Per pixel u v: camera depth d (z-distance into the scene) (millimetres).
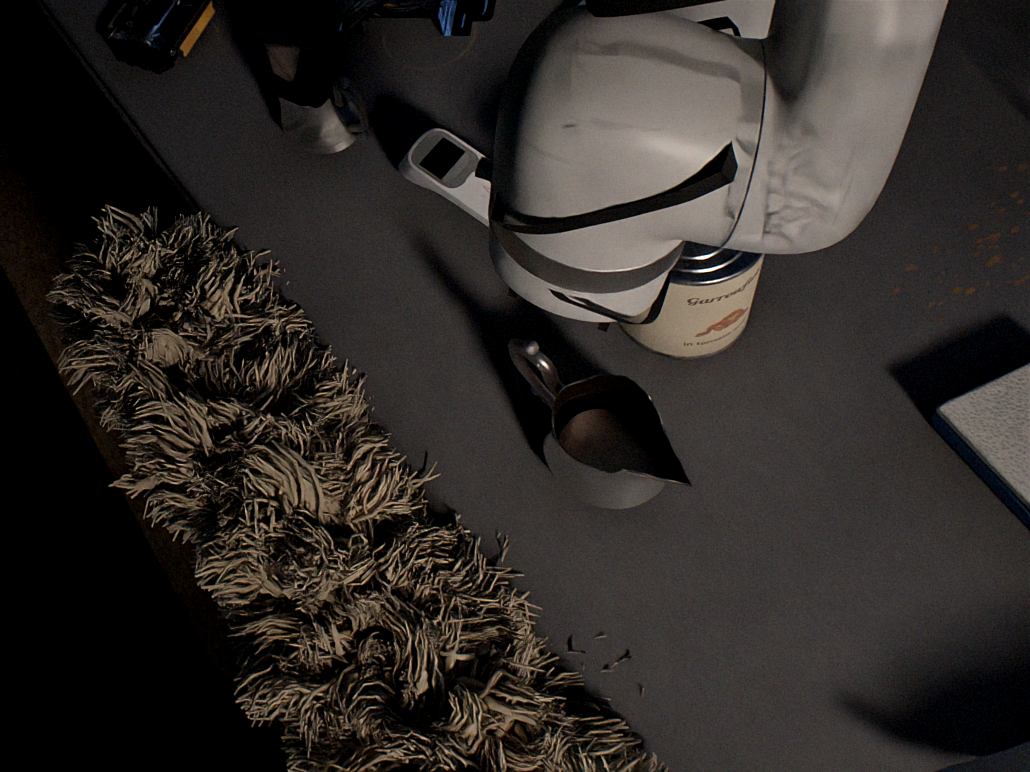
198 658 1300
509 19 771
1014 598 478
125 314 645
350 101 735
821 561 514
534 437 598
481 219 657
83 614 1384
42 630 1393
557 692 523
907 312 561
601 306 422
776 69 320
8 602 1434
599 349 612
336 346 676
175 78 866
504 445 602
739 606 516
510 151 355
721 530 537
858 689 481
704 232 336
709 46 329
